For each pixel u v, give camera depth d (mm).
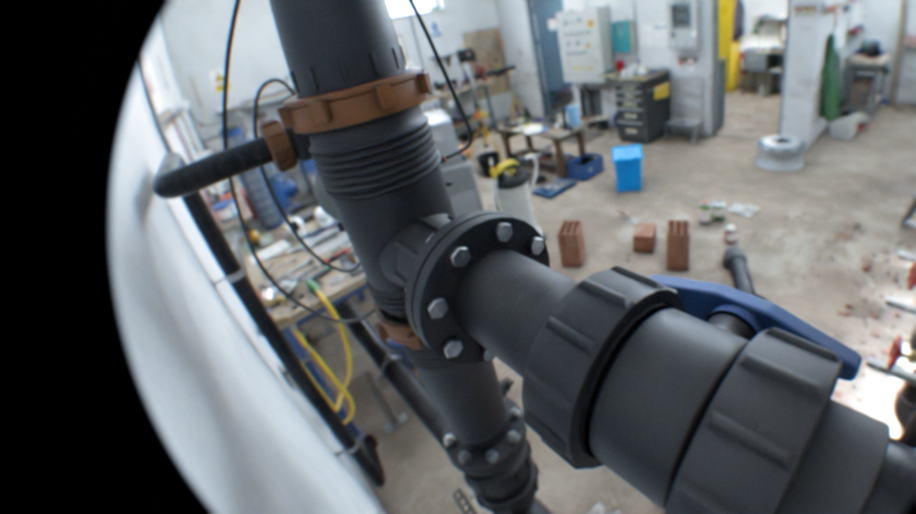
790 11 3769
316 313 851
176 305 543
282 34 487
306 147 686
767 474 220
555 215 3747
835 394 1721
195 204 864
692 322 347
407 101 557
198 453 330
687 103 5089
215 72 4241
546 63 6870
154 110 1013
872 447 229
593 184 4265
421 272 475
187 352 482
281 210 787
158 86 1597
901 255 1772
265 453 568
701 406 275
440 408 869
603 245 3168
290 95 4722
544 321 400
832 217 3045
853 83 4822
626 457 300
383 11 533
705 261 2797
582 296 364
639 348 323
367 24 507
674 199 3696
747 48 6548
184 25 3820
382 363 1836
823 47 3927
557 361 336
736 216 3273
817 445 241
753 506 218
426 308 469
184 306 586
